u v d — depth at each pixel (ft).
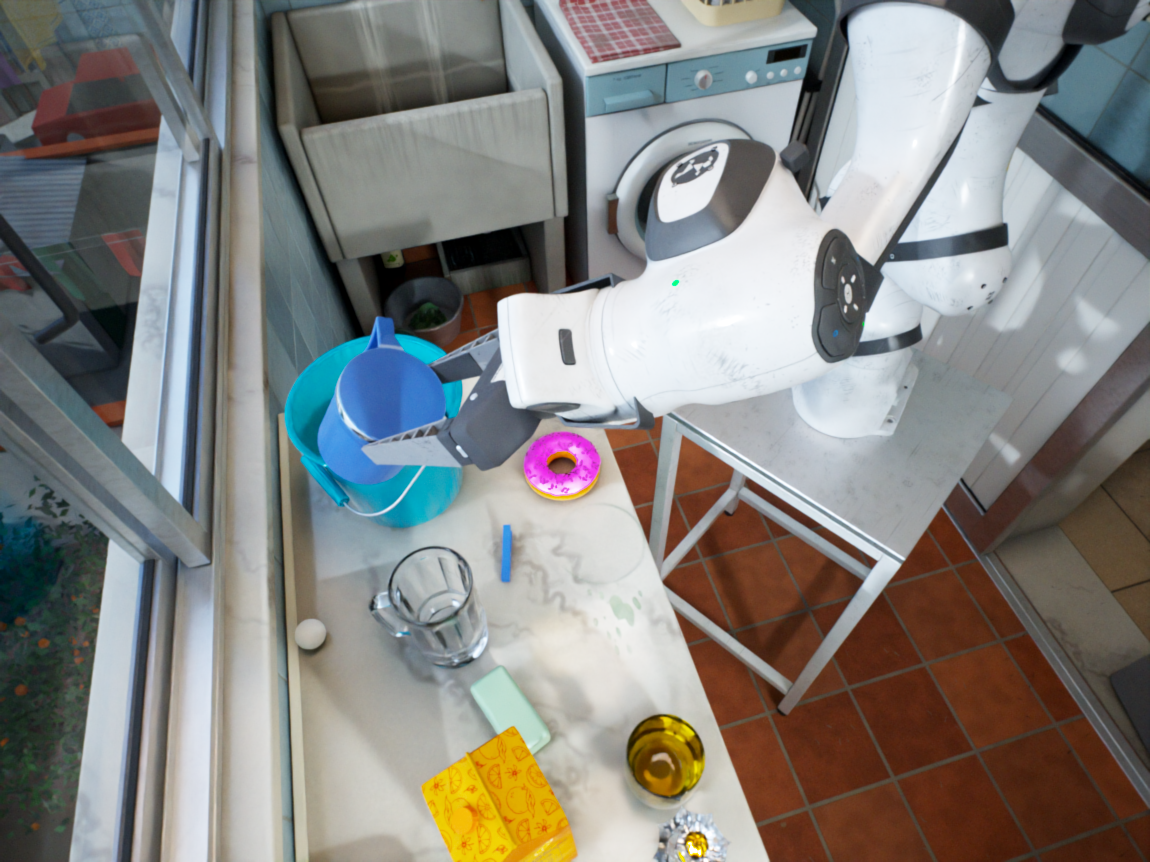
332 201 5.751
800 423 3.661
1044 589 5.828
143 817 2.053
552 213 6.431
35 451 1.998
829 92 6.499
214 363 3.220
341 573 2.986
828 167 6.858
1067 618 5.679
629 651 2.754
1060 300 4.654
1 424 1.894
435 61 6.888
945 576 5.918
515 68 6.650
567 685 2.686
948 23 1.494
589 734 2.580
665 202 1.407
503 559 2.965
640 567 2.964
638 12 5.979
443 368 1.949
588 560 2.990
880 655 5.546
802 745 5.175
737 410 3.722
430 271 8.354
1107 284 4.302
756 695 5.392
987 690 5.368
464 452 1.571
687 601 5.851
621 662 2.732
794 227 1.237
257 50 5.257
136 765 2.121
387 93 6.998
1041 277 4.766
